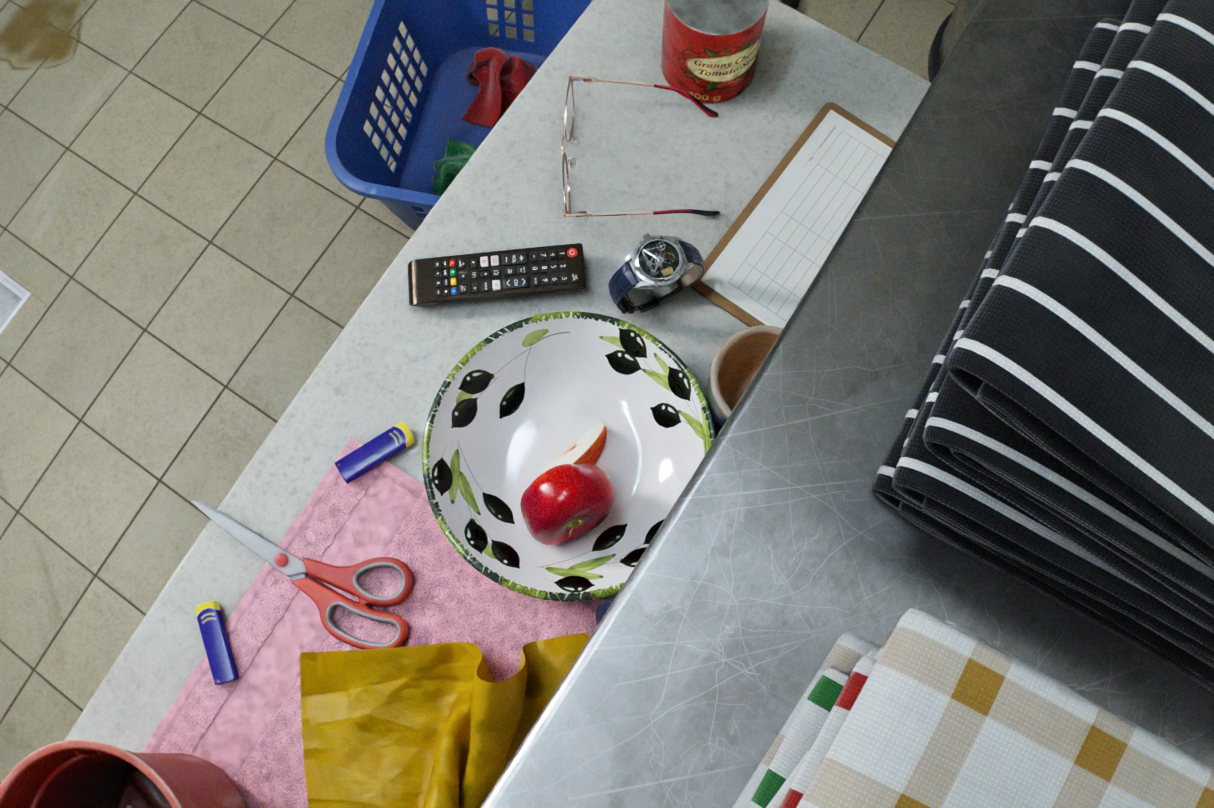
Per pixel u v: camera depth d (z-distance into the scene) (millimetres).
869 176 956
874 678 234
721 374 888
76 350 1877
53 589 1756
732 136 971
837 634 341
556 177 960
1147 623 293
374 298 929
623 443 884
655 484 870
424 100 1997
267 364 1868
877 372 366
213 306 1899
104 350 1876
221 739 821
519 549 848
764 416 361
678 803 327
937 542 349
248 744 820
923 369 366
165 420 1840
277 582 856
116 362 1870
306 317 1892
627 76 989
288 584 856
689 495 354
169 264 1922
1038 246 278
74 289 1910
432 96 2009
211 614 840
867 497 354
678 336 918
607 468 878
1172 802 223
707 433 850
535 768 330
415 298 910
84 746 665
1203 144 286
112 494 1803
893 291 374
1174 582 278
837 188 952
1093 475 265
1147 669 337
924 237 379
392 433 884
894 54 2040
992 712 228
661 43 999
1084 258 275
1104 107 295
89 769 735
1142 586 283
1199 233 279
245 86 2025
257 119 2004
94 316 1895
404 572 848
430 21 1935
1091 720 227
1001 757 226
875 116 978
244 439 1830
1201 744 329
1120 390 265
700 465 359
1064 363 266
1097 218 278
